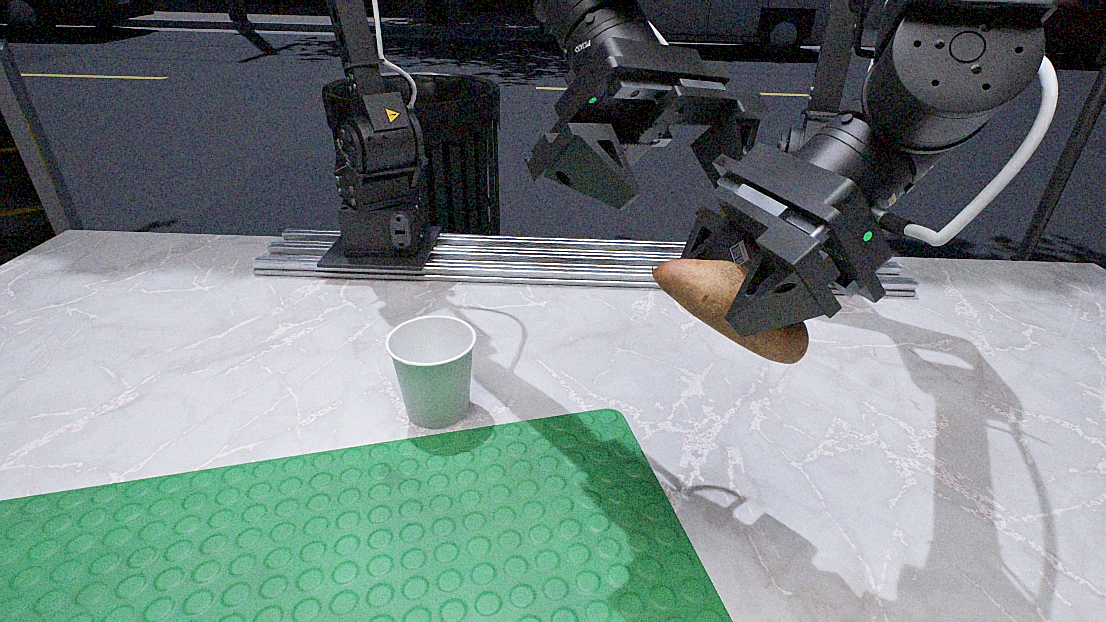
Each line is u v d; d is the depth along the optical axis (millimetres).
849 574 434
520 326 713
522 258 839
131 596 401
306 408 576
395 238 781
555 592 411
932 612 410
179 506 466
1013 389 631
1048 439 565
